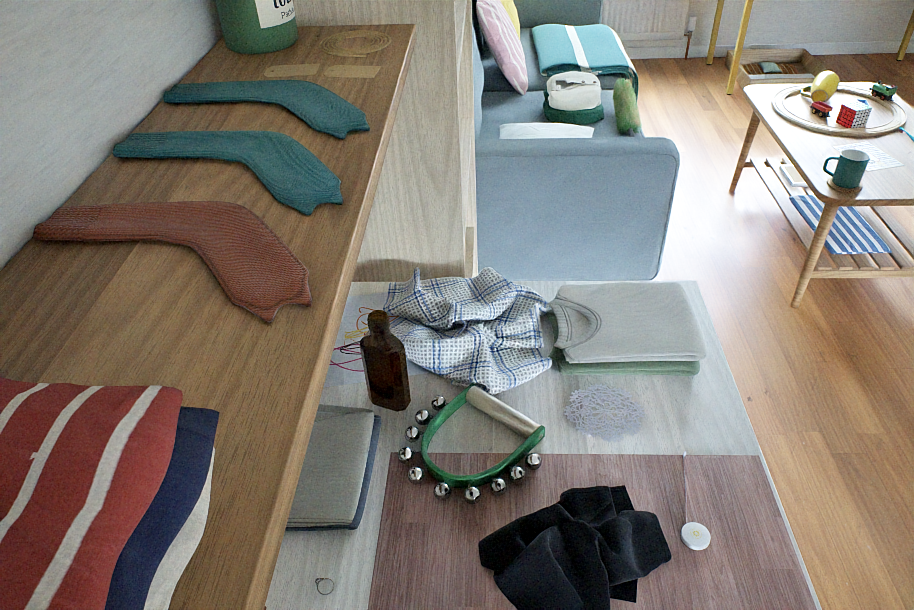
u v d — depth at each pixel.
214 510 0.321
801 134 2.343
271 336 0.417
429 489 0.849
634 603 0.727
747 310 2.324
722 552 0.769
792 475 1.798
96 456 0.267
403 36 0.853
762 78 3.816
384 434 0.923
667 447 0.888
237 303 0.437
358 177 0.571
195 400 0.377
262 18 0.795
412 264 1.229
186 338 0.418
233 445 0.351
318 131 0.639
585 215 2.073
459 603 0.734
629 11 3.992
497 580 0.741
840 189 2.039
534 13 3.420
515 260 2.196
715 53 4.180
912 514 1.696
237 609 0.283
